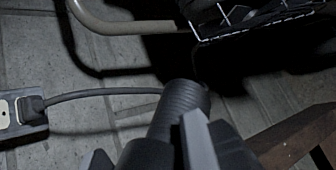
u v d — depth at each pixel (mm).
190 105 101
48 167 359
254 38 950
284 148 469
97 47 519
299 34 894
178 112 97
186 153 68
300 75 884
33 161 352
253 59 858
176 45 667
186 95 106
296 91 890
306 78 871
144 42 604
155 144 80
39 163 355
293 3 328
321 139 562
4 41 419
